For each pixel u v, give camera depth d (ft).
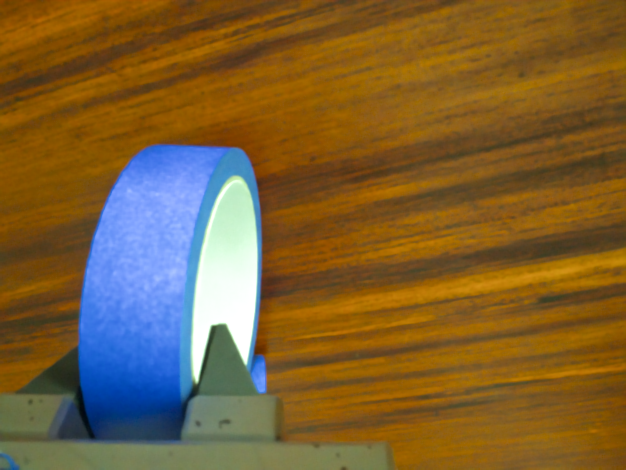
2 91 0.629
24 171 0.673
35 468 0.302
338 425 0.807
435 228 0.648
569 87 0.560
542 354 0.712
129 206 0.406
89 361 0.380
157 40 0.584
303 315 0.724
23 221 0.706
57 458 0.308
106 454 0.310
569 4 0.526
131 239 0.390
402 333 0.720
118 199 0.411
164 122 0.625
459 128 0.592
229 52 0.582
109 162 0.655
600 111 0.567
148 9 0.570
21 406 0.372
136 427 0.398
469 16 0.541
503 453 0.798
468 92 0.574
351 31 0.559
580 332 0.691
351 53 0.569
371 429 0.804
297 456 0.308
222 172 0.464
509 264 0.659
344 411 0.793
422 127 0.596
